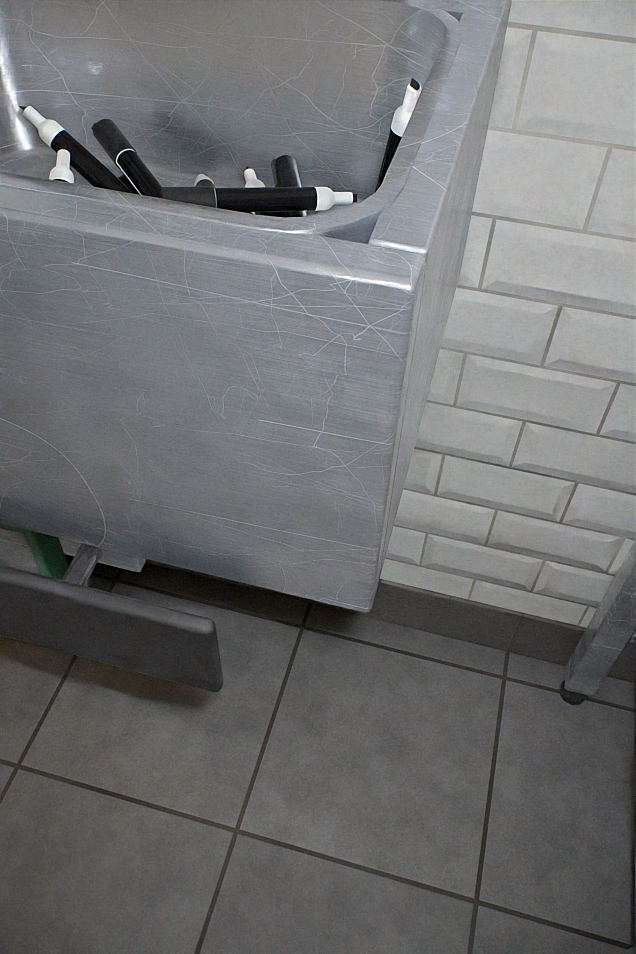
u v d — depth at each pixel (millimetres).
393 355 329
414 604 1134
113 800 1009
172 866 960
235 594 1214
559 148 624
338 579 462
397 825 999
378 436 366
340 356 337
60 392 403
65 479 460
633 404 786
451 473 927
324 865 966
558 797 1027
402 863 970
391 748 1063
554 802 1023
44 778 1025
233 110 567
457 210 457
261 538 452
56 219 326
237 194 510
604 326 731
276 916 928
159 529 473
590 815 1013
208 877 953
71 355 381
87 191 337
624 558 957
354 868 964
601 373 769
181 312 342
